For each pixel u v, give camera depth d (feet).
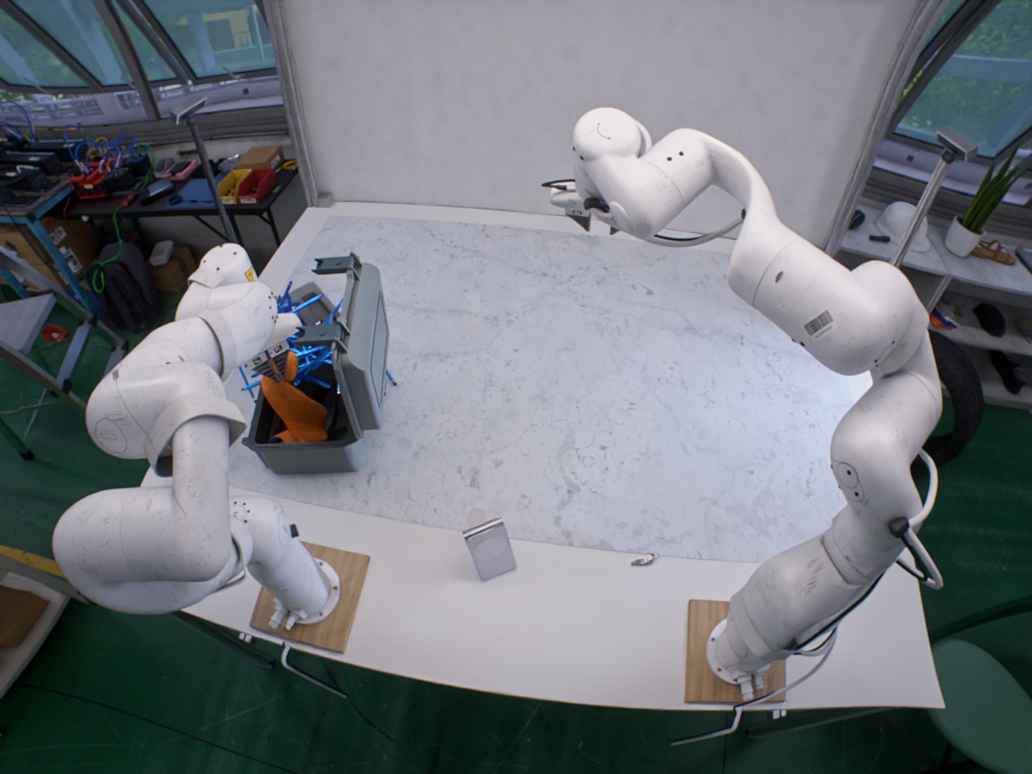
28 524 6.008
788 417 3.843
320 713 4.943
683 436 3.738
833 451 1.483
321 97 4.615
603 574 3.129
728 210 5.006
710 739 4.808
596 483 3.507
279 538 2.226
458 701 5.131
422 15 3.926
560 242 5.076
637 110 4.389
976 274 5.945
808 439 3.718
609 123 1.829
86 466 6.666
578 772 4.651
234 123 7.372
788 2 3.338
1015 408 7.582
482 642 2.867
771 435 3.742
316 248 5.024
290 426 3.299
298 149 4.949
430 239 5.089
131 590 1.353
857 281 1.396
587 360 4.161
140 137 7.593
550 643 2.868
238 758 4.524
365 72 4.386
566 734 4.917
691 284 4.746
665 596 3.036
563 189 2.370
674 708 2.611
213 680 5.032
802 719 3.809
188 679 4.998
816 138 4.201
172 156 7.840
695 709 2.605
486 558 2.976
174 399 1.340
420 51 4.194
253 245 9.296
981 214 5.712
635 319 4.448
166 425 1.321
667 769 4.631
